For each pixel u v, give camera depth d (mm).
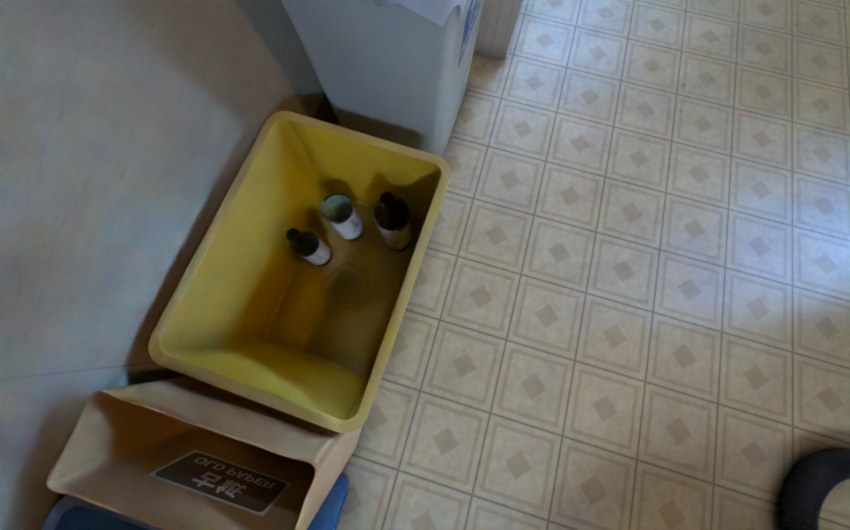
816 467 546
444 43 382
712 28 833
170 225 413
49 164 278
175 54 358
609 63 802
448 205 700
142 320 412
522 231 686
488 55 802
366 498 558
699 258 674
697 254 676
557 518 553
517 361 618
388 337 395
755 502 561
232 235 458
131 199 355
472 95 774
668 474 571
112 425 352
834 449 569
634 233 687
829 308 649
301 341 620
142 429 396
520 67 797
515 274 662
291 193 568
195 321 439
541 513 554
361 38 411
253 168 459
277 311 634
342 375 561
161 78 350
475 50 799
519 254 673
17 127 253
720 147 743
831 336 635
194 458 411
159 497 328
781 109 771
